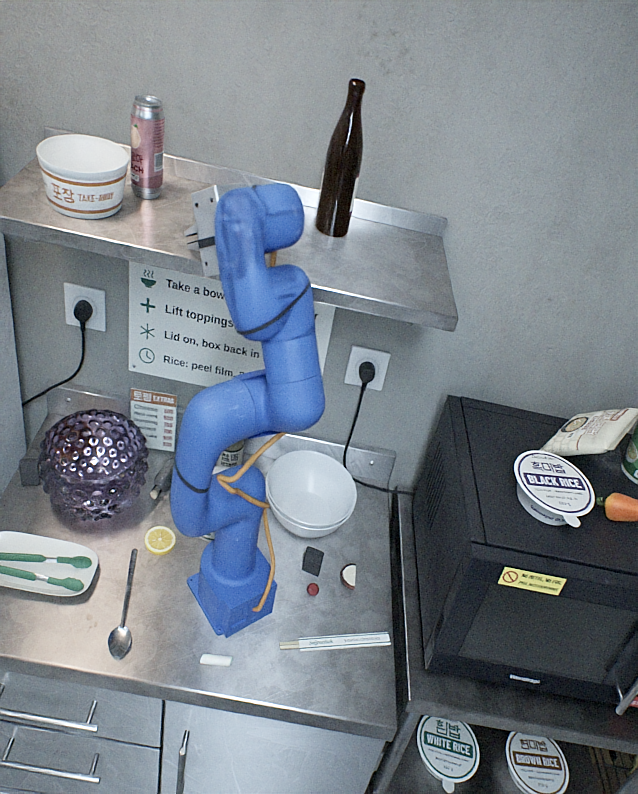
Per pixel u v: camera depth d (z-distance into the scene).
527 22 1.067
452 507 1.203
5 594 1.183
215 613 1.192
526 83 1.116
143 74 1.148
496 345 1.391
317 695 1.157
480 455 1.239
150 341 1.438
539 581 1.070
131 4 1.090
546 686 1.220
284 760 1.242
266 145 1.200
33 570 1.220
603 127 1.145
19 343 1.468
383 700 1.174
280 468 1.445
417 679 1.217
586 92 1.117
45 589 1.193
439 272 1.145
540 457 1.194
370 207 1.236
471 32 1.080
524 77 1.111
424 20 1.075
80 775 1.237
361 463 1.559
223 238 0.824
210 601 1.199
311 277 1.043
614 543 1.134
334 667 1.202
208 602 1.208
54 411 1.535
